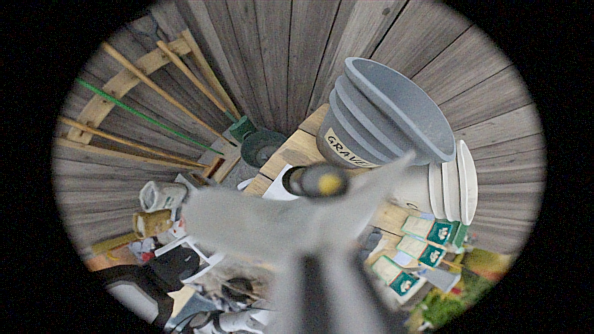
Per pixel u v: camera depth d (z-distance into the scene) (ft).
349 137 0.470
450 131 0.285
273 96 1.693
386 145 0.311
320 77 0.941
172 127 1.548
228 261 2.434
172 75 0.755
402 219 0.942
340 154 0.673
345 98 0.326
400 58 0.335
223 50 0.742
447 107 0.411
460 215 0.224
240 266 2.436
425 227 0.640
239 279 2.091
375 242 0.808
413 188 0.585
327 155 0.856
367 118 0.302
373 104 0.244
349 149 0.549
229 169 3.143
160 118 1.154
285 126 2.768
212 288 1.681
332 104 0.436
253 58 0.874
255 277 2.341
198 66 0.923
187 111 1.308
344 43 0.424
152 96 0.731
